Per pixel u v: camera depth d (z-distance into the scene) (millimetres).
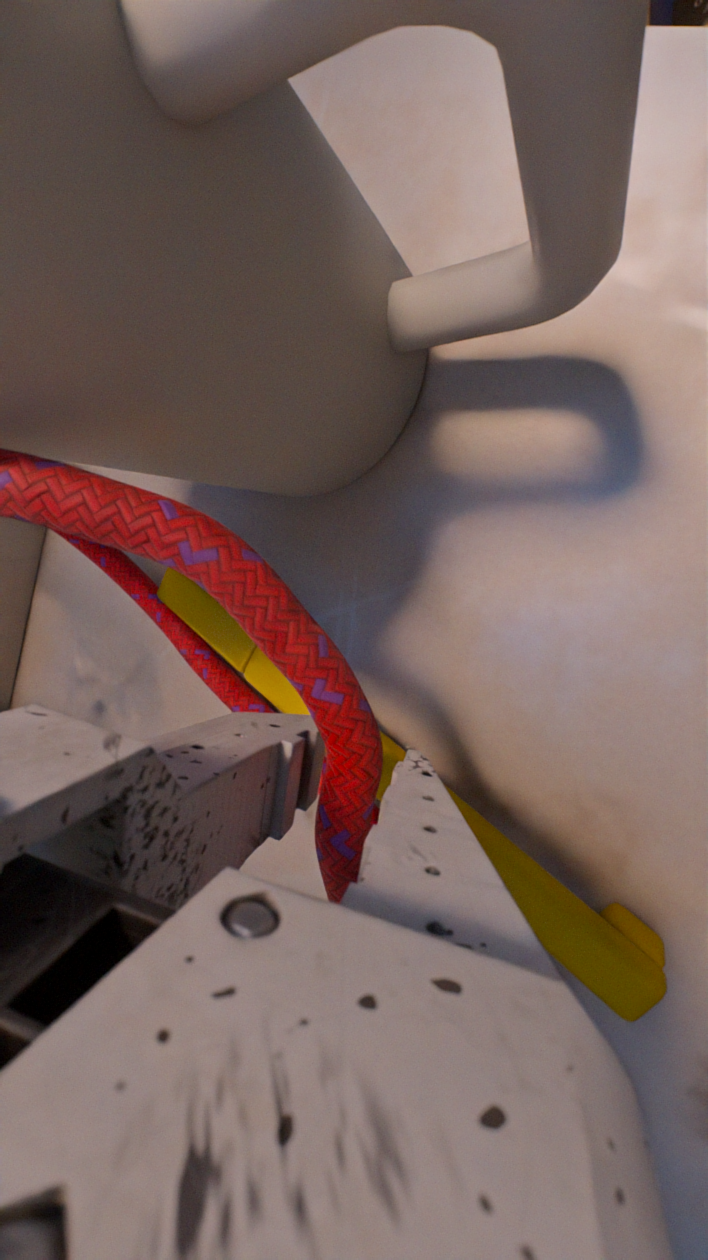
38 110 50
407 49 141
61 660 239
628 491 125
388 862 59
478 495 142
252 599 79
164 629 189
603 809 133
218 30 51
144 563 207
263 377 95
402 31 141
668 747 125
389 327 119
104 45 53
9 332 62
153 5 51
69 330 66
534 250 88
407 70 141
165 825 60
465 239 138
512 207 131
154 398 84
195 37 52
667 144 115
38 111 50
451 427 144
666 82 114
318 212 89
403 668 157
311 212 87
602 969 115
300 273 89
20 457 75
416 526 151
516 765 143
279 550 175
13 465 74
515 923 52
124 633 216
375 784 91
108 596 219
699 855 124
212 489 187
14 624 244
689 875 125
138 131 58
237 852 83
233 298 80
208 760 76
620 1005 114
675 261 116
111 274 64
